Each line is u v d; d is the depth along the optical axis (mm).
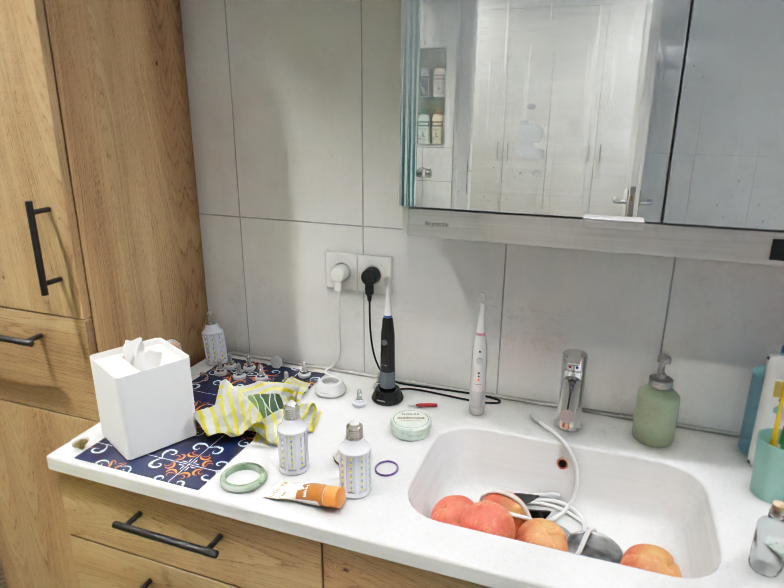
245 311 1414
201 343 1440
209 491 940
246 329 1428
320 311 1343
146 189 1213
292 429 959
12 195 1073
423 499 1007
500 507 906
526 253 1147
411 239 1219
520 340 1201
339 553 878
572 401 1008
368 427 1130
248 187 1315
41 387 1196
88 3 1033
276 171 1280
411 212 1049
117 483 985
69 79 1014
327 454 1042
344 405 1212
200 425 1128
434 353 1275
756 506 910
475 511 901
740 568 787
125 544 1043
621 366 1147
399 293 1263
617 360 1146
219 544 961
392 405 1208
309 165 1250
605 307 1125
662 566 842
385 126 1171
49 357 1163
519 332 1197
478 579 791
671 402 1037
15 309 1161
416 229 1055
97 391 1057
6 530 1385
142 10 1150
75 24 1013
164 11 1205
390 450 1055
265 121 1255
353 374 1350
